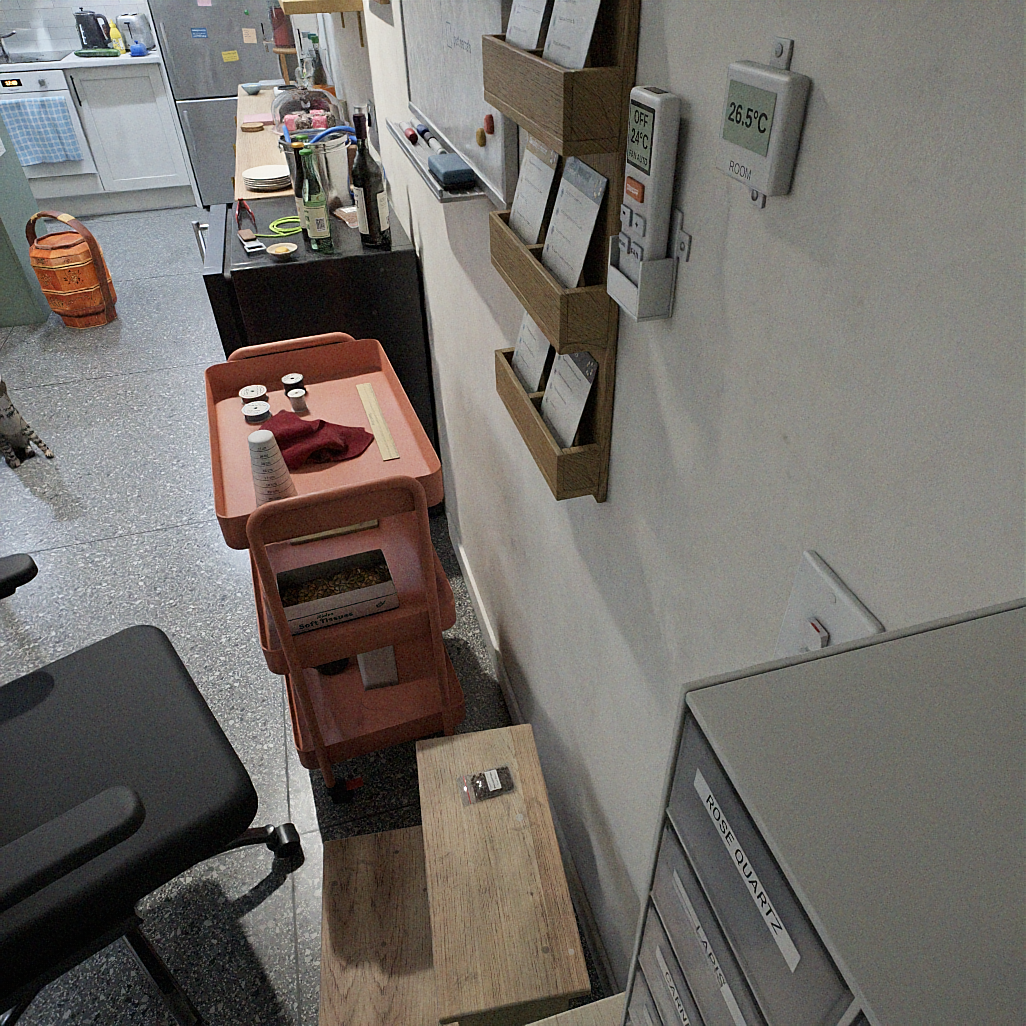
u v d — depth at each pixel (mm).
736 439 559
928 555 391
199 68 4683
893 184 367
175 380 3255
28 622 2133
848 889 227
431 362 2121
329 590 1541
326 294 1921
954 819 243
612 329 737
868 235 390
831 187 410
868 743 266
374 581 1555
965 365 346
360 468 1388
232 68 4729
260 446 1174
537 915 995
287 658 1362
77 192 5007
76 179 4962
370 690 1763
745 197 490
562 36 645
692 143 541
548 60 673
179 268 4325
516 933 978
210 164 5009
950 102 327
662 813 340
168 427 2950
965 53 316
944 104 330
